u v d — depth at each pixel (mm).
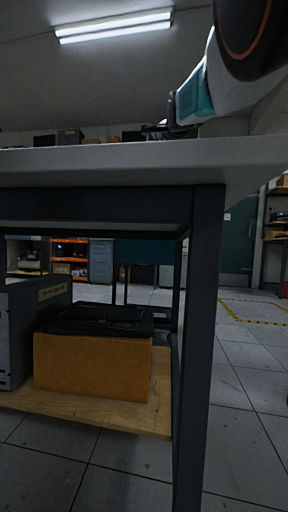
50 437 624
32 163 220
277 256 3086
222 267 3243
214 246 240
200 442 264
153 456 580
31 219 296
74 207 274
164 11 1695
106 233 1056
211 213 238
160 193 251
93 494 486
